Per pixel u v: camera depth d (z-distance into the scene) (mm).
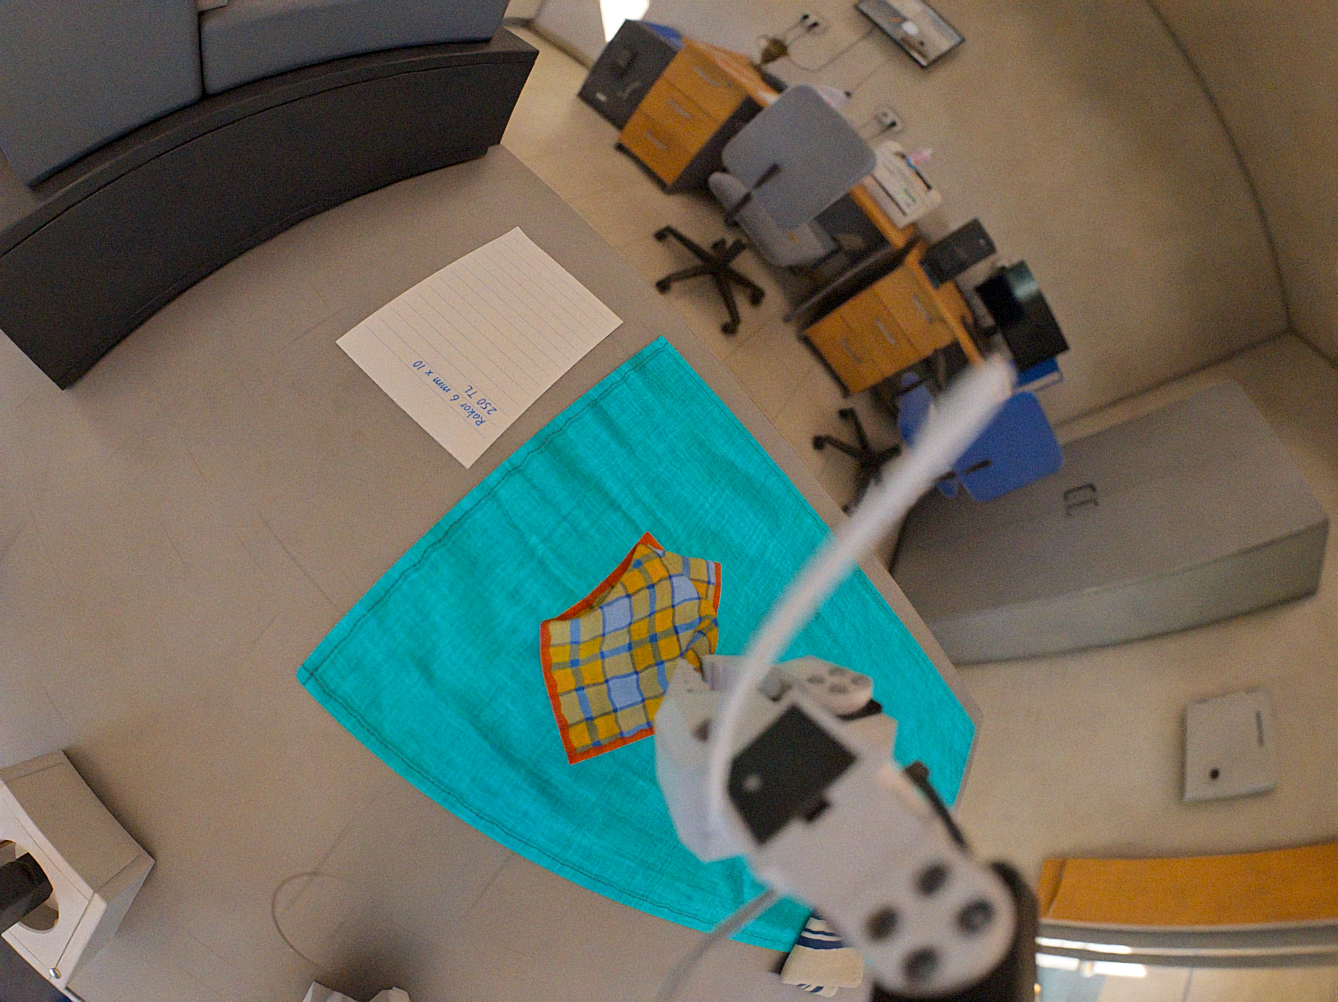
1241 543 634
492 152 251
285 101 81
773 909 219
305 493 148
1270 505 573
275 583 131
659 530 253
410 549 173
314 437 155
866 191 1573
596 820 184
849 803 60
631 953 163
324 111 105
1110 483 1244
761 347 1947
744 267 2082
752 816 70
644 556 228
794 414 1944
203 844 68
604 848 180
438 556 180
